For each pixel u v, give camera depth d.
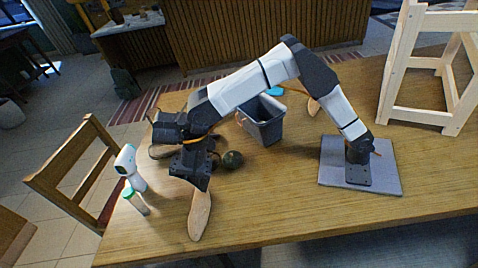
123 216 0.691
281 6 2.629
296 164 0.744
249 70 0.429
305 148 0.791
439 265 1.097
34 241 1.535
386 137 0.774
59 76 3.920
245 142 0.860
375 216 0.579
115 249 0.616
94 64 4.125
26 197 1.857
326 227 0.576
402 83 0.996
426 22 0.575
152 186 0.764
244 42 2.867
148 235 0.632
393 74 0.693
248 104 0.891
